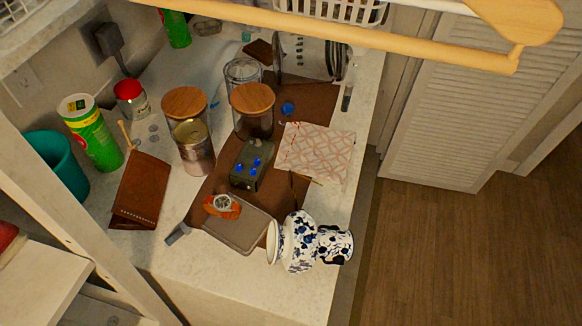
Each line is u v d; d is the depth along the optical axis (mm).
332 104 936
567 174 1959
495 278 1590
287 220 638
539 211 1810
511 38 196
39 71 768
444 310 1500
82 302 769
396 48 221
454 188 1842
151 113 902
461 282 1575
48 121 823
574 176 1952
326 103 938
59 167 634
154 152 825
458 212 1795
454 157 1678
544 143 1742
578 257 1662
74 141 839
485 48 1236
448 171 1760
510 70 210
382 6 931
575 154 2050
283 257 616
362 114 917
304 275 655
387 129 1866
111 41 896
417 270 1604
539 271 1615
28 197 346
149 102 927
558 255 1665
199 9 243
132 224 706
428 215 1781
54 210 380
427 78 1364
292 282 647
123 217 713
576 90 1511
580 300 1541
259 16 234
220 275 651
